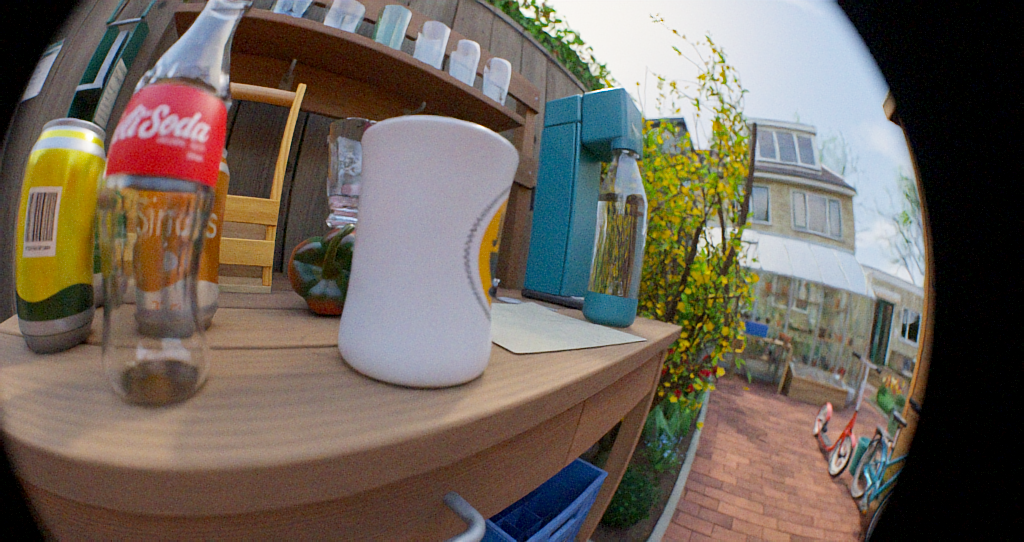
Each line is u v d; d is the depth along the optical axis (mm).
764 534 458
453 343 132
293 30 275
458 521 165
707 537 619
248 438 70
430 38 507
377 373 128
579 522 502
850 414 914
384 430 95
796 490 581
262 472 63
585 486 539
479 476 168
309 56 352
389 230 126
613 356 230
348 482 82
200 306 130
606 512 800
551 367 188
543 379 164
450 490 152
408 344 126
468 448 117
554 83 939
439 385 133
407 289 126
